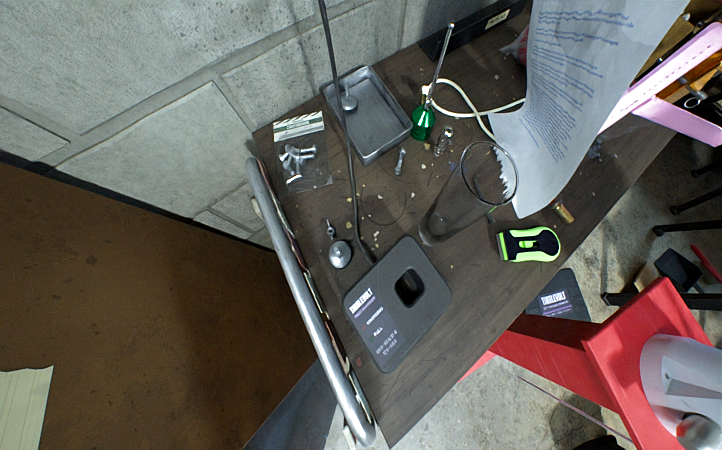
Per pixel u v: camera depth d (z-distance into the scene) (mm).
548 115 293
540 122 319
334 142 358
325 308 284
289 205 324
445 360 267
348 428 361
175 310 291
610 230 1177
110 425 177
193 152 322
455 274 298
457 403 923
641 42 161
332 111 365
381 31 372
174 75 239
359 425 202
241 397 327
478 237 315
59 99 195
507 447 875
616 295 1007
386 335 220
